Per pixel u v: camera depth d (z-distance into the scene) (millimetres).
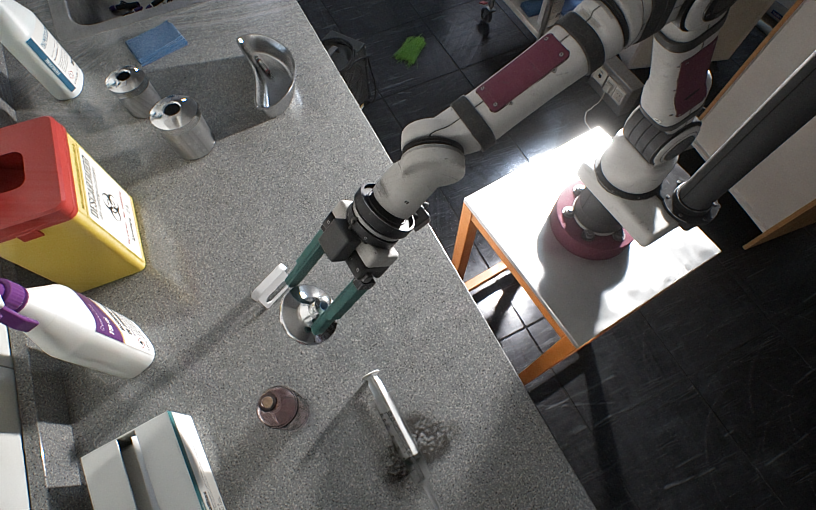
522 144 1914
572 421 1455
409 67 2101
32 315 465
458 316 663
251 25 921
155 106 719
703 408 1469
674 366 1526
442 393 618
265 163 778
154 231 724
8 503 487
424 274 691
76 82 832
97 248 606
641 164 694
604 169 744
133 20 926
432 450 588
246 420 604
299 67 871
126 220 685
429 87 2049
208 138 770
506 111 394
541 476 575
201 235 720
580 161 996
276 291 681
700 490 1370
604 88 1932
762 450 1416
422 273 692
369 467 580
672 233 921
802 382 1502
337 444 592
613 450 1418
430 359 638
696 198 689
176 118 708
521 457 584
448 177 429
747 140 577
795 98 508
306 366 634
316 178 764
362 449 589
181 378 627
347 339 650
